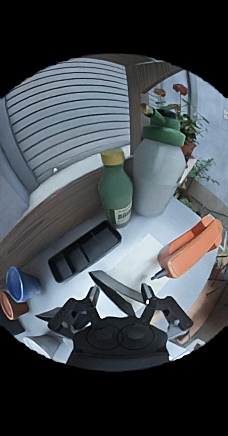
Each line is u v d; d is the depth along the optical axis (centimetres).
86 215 29.5
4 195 12.3
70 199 21.5
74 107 16.0
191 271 15.2
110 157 10.8
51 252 21.8
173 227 23.6
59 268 18.7
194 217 24.5
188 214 25.5
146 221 25.7
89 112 20.8
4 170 10.4
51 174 29.8
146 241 22.2
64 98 10.6
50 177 29.9
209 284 49.8
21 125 8.7
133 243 22.4
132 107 13.8
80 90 10.3
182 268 7.5
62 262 19.8
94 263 19.2
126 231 24.5
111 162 11.4
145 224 25.2
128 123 34.2
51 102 9.3
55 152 25.4
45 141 19.7
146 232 23.8
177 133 8.5
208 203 89.2
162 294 13.7
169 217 25.7
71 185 19.4
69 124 20.7
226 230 69.1
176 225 23.8
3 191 11.6
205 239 8.9
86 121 23.5
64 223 24.6
